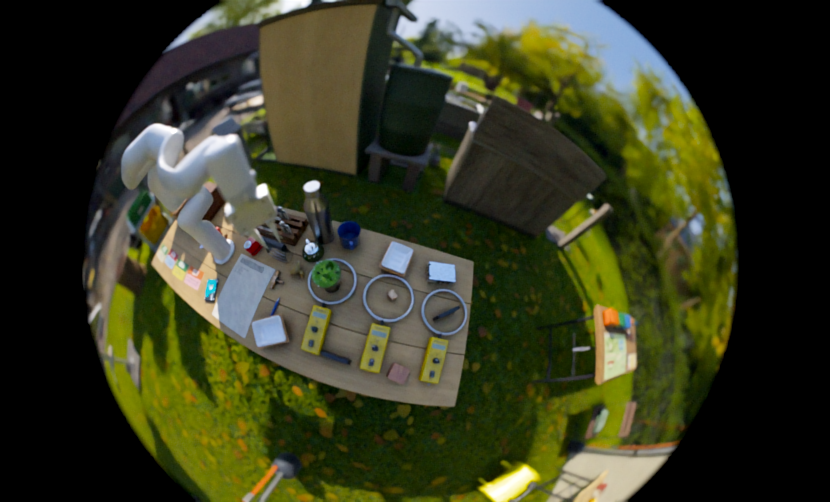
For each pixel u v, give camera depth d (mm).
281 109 1165
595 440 824
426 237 1755
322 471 620
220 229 594
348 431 876
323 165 1835
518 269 1860
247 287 534
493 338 1436
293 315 544
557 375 1348
